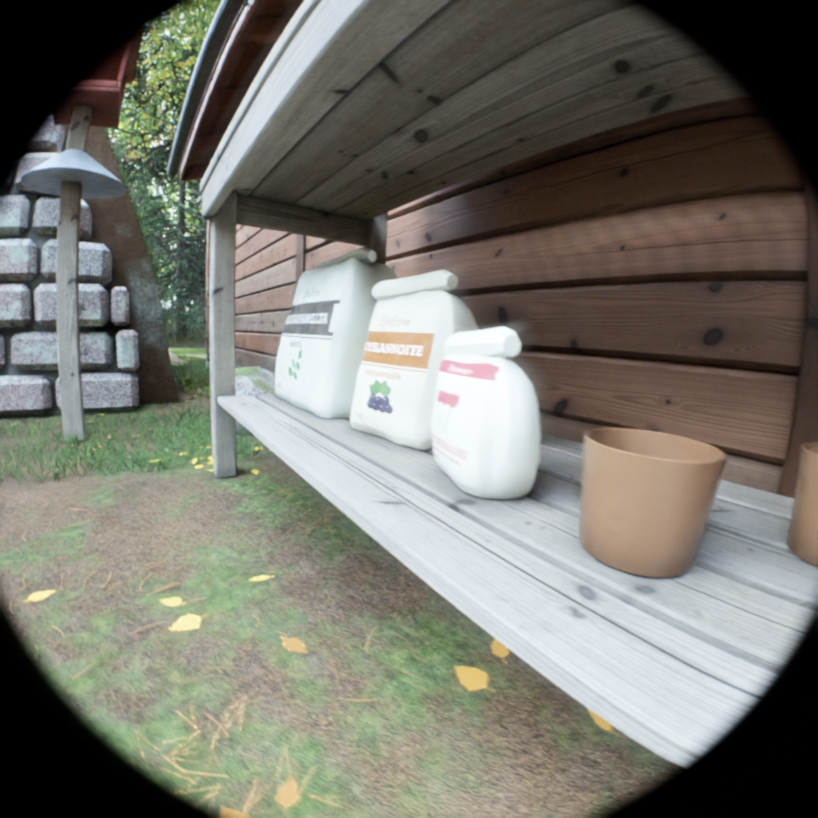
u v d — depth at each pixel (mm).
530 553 354
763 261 630
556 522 421
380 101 608
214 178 885
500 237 1141
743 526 410
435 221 1365
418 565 341
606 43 422
